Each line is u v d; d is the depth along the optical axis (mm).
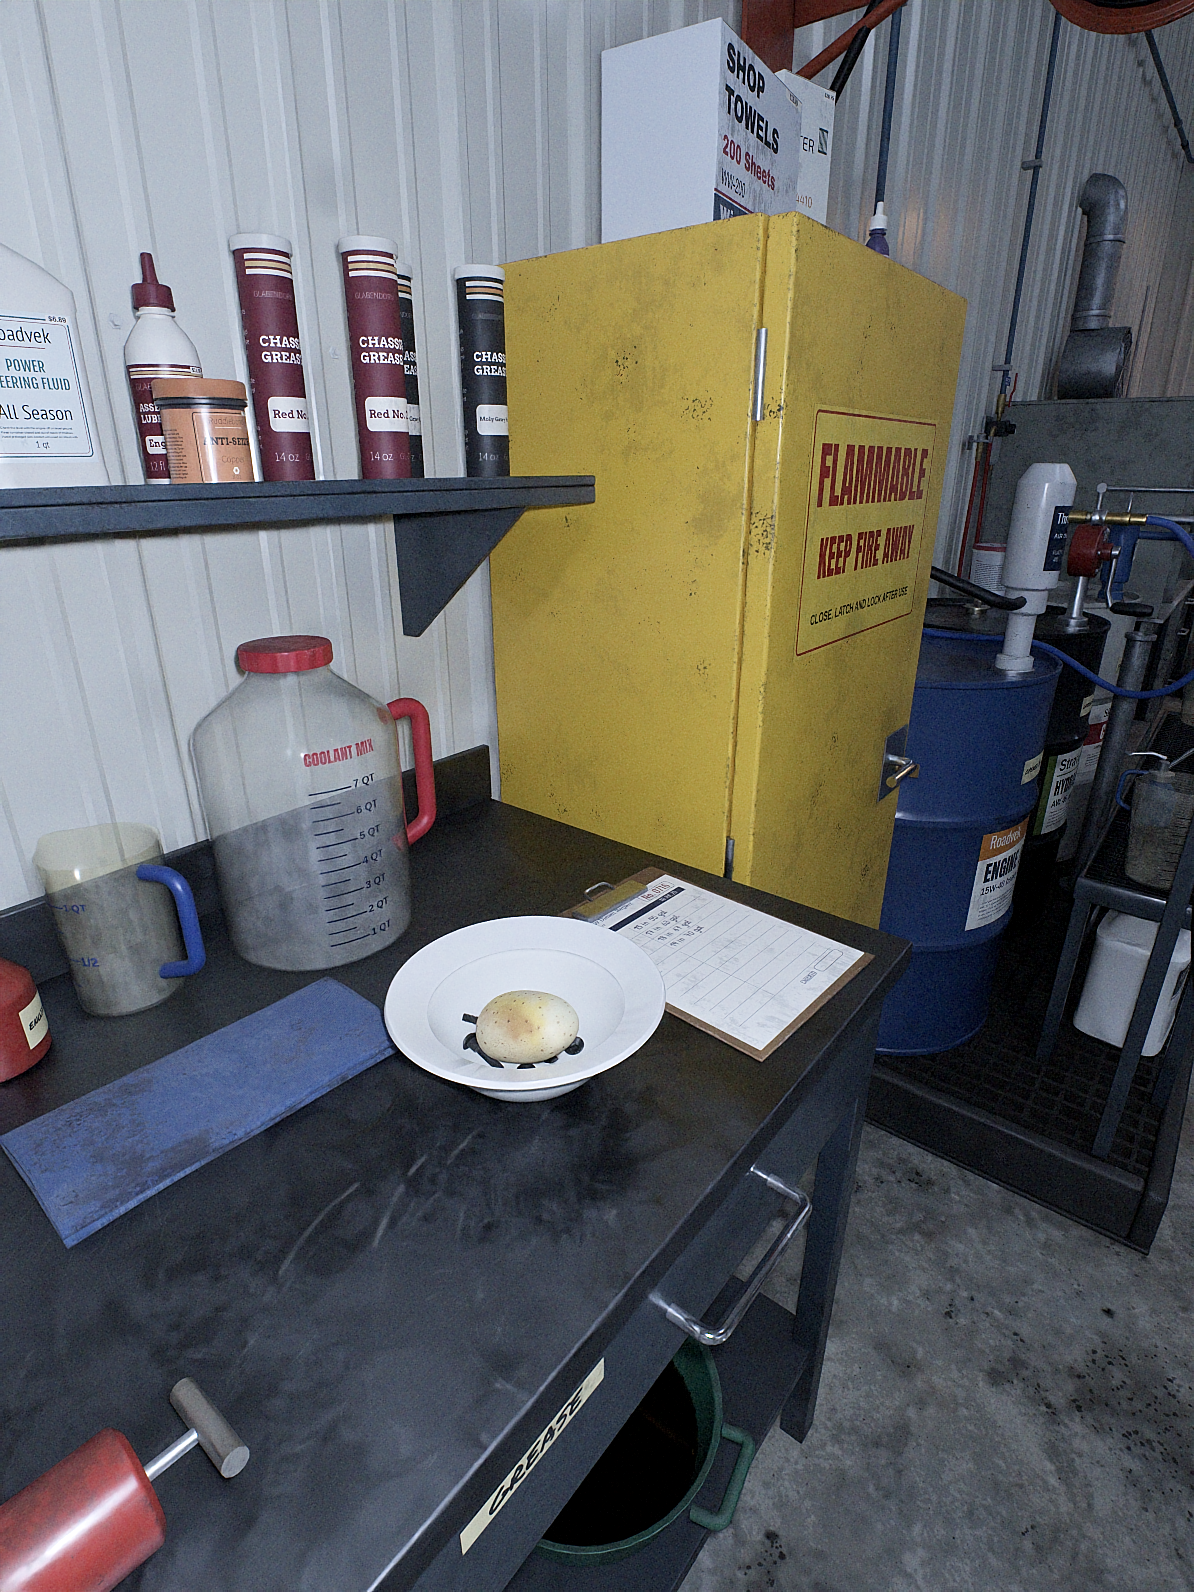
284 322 790
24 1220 575
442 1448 442
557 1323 509
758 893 1025
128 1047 751
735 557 956
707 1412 1022
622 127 922
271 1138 650
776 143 997
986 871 1696
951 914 1715
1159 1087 1677
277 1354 489
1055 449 2927
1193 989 1463
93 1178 598
